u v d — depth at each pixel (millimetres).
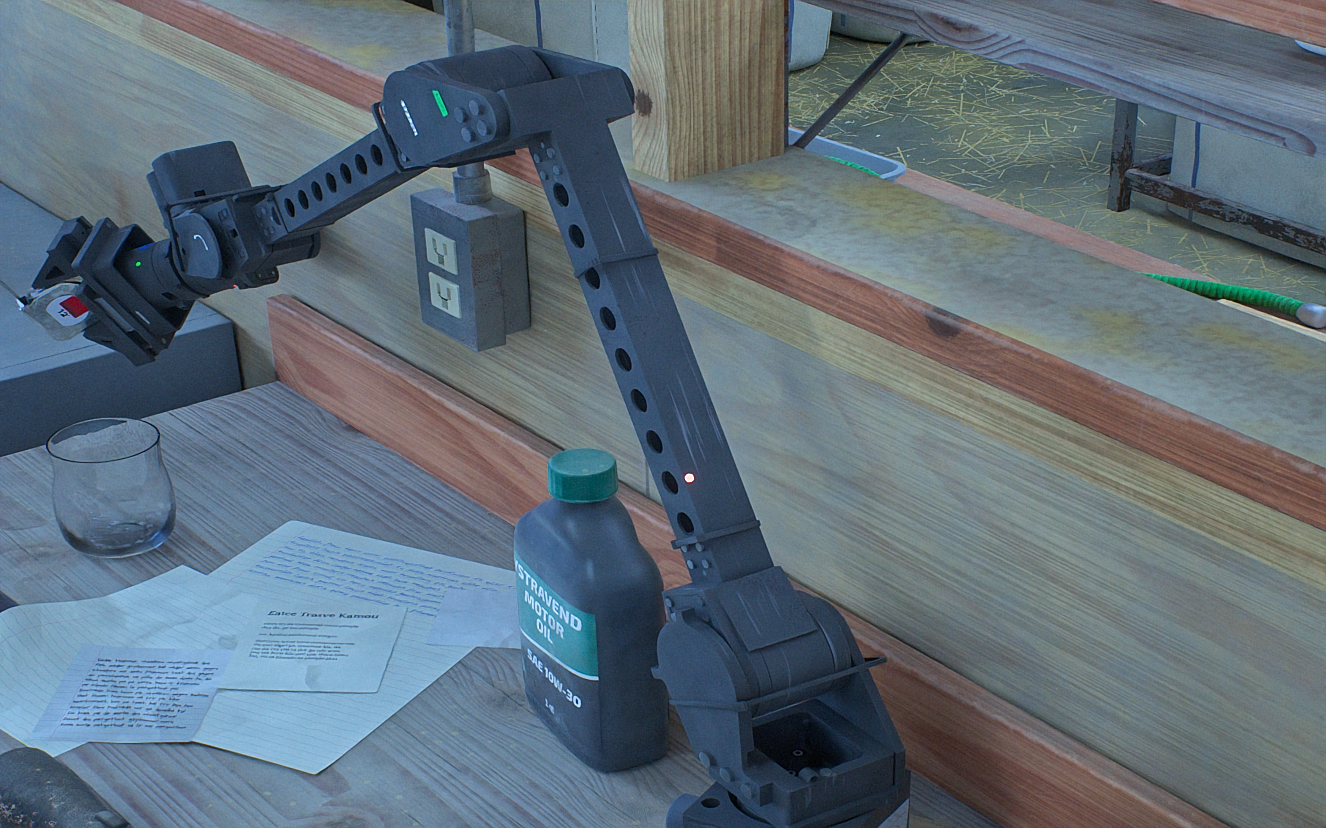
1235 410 1185
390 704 1542
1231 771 1262
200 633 1624
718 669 1261
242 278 1767
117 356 2022
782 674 1271
